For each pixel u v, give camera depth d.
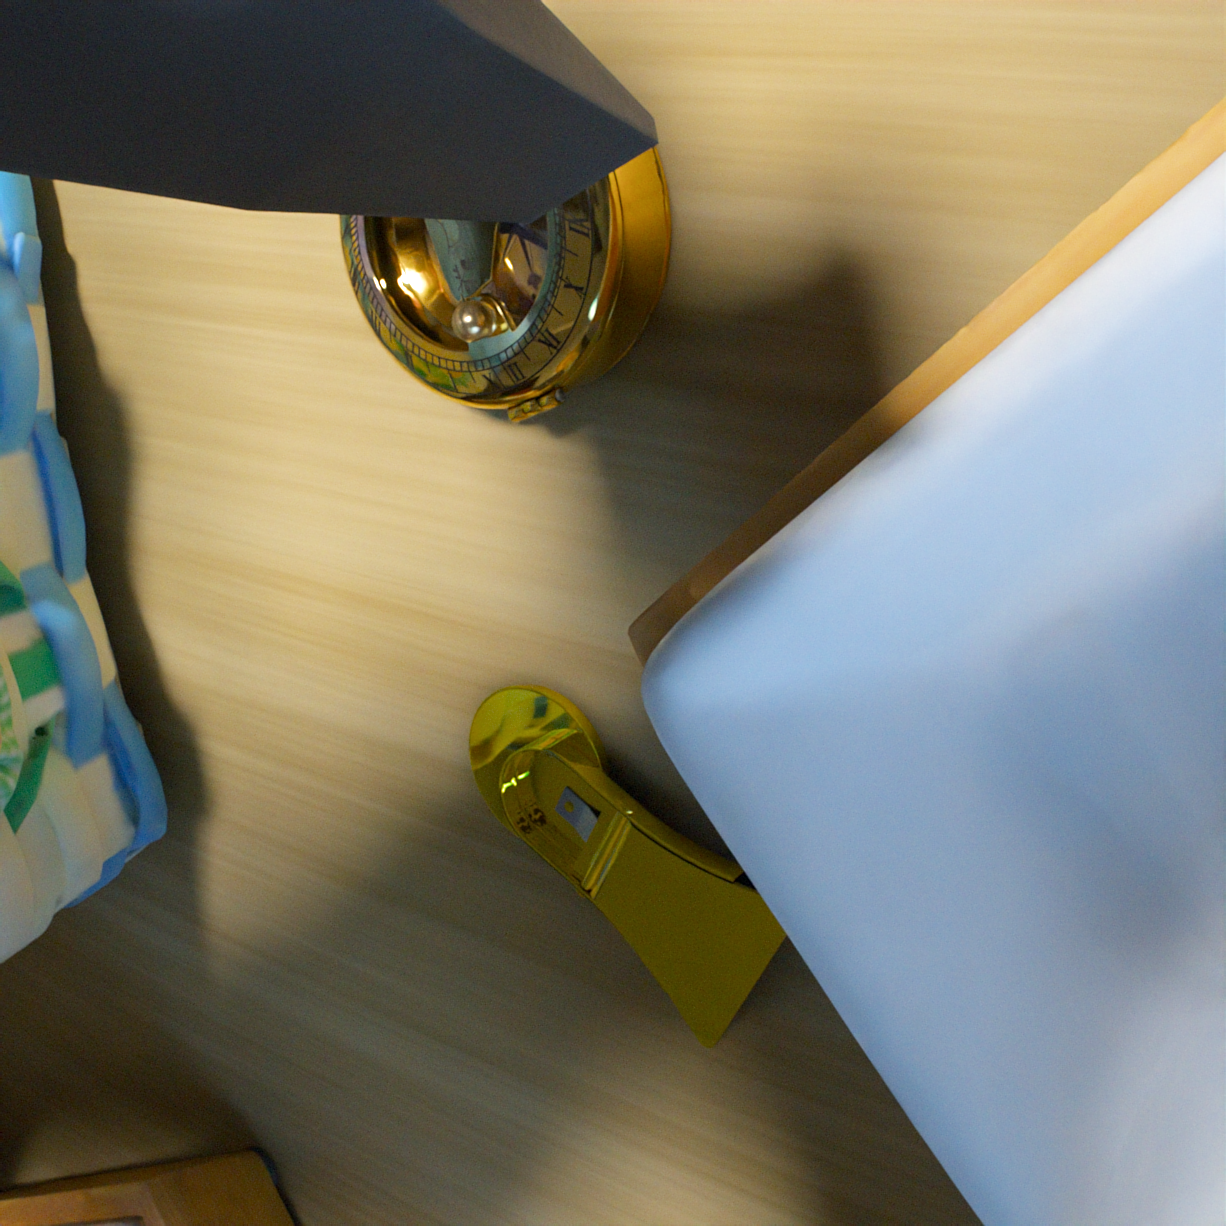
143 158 0.077
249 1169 0.326
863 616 0.168
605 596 0.238
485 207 0.087
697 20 0.203
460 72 0.073
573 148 0.082
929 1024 0.168
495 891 0.269
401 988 0.291
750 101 0.201
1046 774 0.178
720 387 0.216
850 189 0.197
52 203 0.291
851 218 0.198
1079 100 0.177
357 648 0.273
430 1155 0.300
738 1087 0.248
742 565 0.163
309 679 0.282
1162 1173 0.161
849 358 0.203
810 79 0.196
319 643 0.278
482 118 0.077
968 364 0.154
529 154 0.082
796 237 0.203
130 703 0.318
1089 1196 0.165
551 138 0.080
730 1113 0.251
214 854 0.314
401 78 0.073
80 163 0.077
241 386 0.273
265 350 0.267
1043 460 0.148
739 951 0.231
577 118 0.079
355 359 0.255
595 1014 0.263
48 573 0.283
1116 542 0.165
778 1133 0.246
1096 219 0.143
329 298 0.255
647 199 0.207
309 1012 0.310
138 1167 0.371
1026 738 0.178
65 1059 0.377
